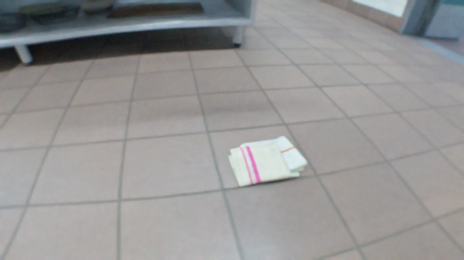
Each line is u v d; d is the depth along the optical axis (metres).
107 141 0.592
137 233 0.398
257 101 0.759
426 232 0.398
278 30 1.408
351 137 0.636
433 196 0.469
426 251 0.366
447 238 0.385
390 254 0.366
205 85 0.828
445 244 0.375
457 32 1.704
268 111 0.719
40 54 1.078
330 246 0.388
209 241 0.396
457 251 0.364
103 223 0.408
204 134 0.627
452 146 0.612
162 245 0.383
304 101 0.771
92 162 0.530
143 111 0.697
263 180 0.499
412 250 0.369
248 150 0.565
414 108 0.774
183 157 0.560
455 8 1.511
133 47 1.114
